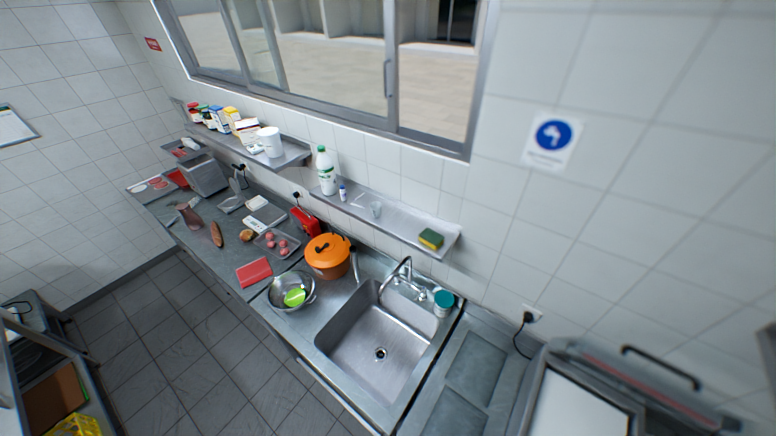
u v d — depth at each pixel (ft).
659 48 1.780
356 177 4.616
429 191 3.766
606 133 2.203
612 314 3.113
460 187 3.403
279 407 6.220
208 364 6.975
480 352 4.212
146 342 7.460
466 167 3.185
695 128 1.886
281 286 5.244
